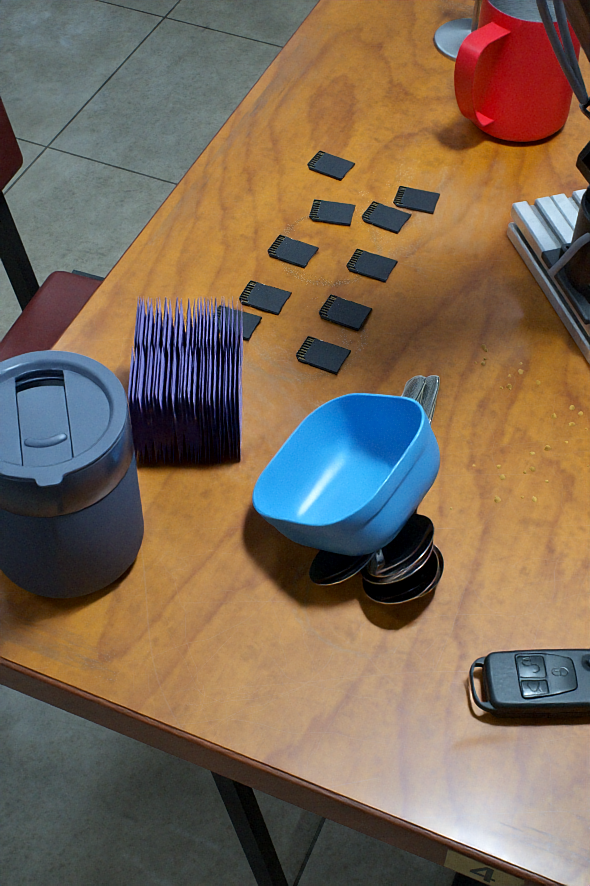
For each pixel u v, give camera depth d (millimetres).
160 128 2233
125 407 649
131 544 705
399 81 1046
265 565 730
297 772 647
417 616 709
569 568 732
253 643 696
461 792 642
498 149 988
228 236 916
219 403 738
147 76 2335
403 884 1365
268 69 1054
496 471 778
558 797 641
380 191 952
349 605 713
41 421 648
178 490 765
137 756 1457
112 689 677
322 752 655
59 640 696
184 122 2245
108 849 1385
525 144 993
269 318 862
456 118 1013
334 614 709
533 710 659
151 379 746
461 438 795
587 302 824
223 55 2383
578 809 637
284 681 681
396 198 945
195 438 770
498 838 626
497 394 820
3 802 1419
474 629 704
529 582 725
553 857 620
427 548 690
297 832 1401
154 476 771
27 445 636
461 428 800
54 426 646
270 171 966
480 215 936
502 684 664
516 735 663
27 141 2203
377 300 875
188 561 731
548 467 781
